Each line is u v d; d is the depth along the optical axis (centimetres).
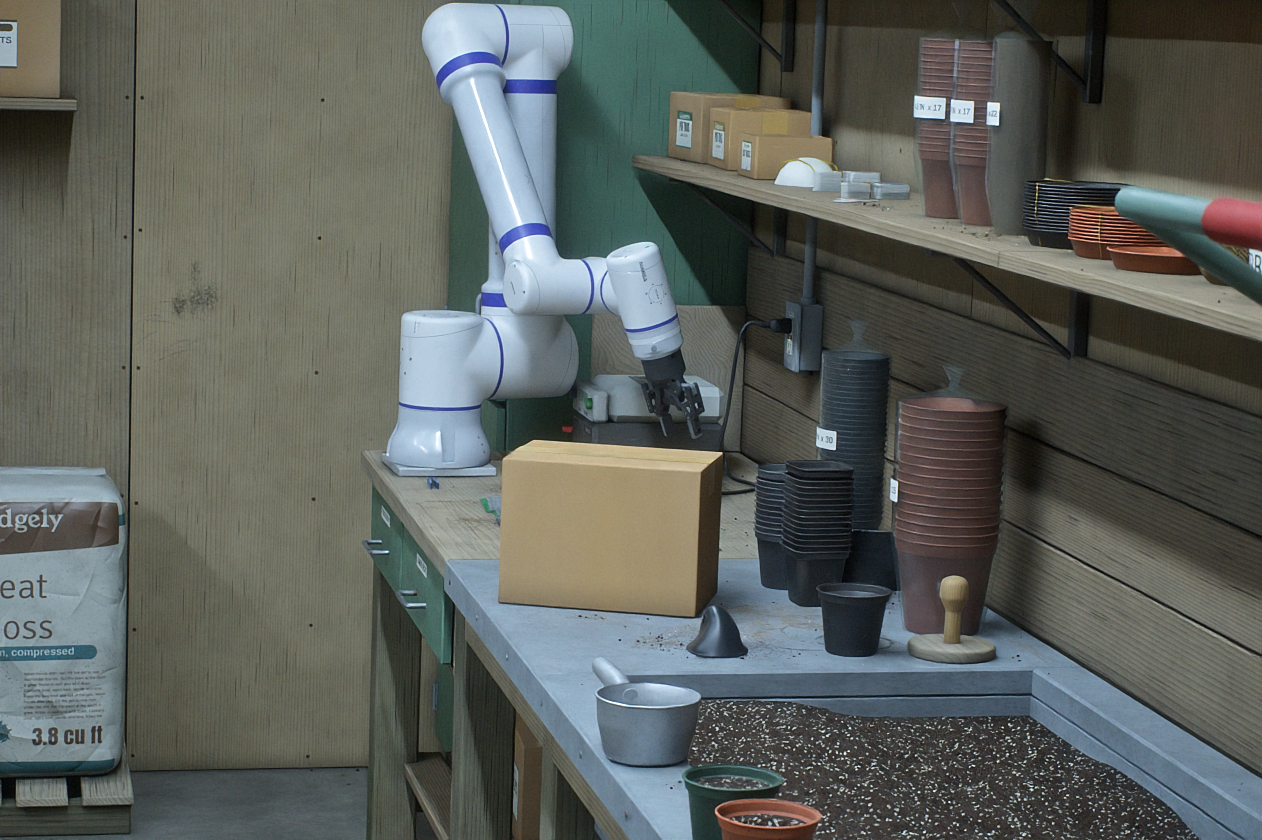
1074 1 419.9
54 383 644.7
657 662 400.7
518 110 556.6
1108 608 399.4
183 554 656.1
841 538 440.8
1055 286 426.6
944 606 411.2
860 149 523.6
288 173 649.0
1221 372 368.5
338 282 654.8
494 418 594.3
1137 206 220.2
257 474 657.0
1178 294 317.6
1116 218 359.0
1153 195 218.4
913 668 403.1
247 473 656.5
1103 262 357.8
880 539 456.0
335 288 654.8
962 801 353.6
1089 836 348.6
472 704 473.5
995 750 386.4
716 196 594.1
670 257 593.9
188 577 657.0
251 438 655.6
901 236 410.2
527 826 522.0
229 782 654.7
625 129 588.2
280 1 643.3
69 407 646.2
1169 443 379.1
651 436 558.4
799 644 415.7
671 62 588.2
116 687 617.8
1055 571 419.5
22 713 611.3
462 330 551.1
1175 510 377.0
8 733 611.3
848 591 415.6
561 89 584.3
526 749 520.0
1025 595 431.6
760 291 582.8
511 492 433.5
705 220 594.3
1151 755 364.1
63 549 608.9
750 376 590.0
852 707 401.5
